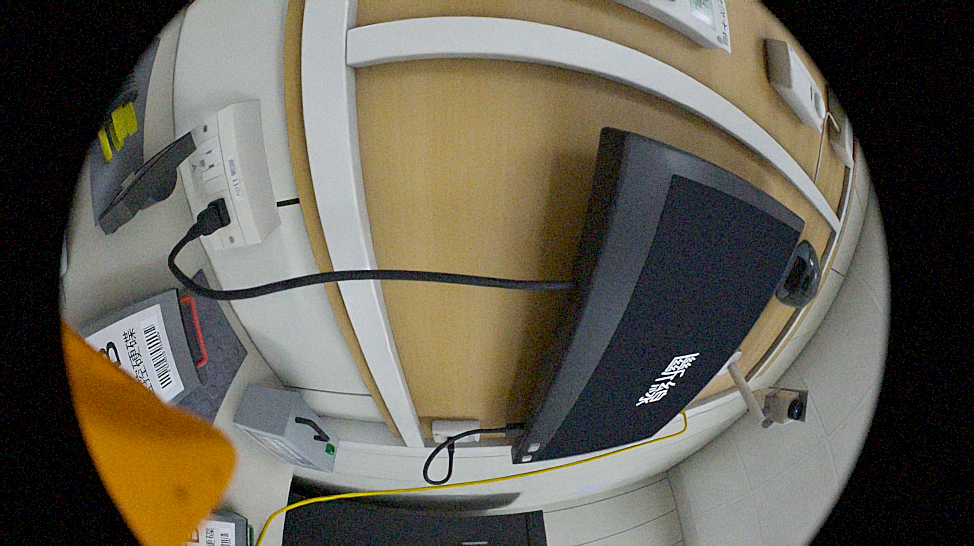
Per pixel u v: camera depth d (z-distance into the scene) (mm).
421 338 260
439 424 368
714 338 201
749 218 117
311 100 107
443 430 361
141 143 62
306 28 73
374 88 122
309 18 69
